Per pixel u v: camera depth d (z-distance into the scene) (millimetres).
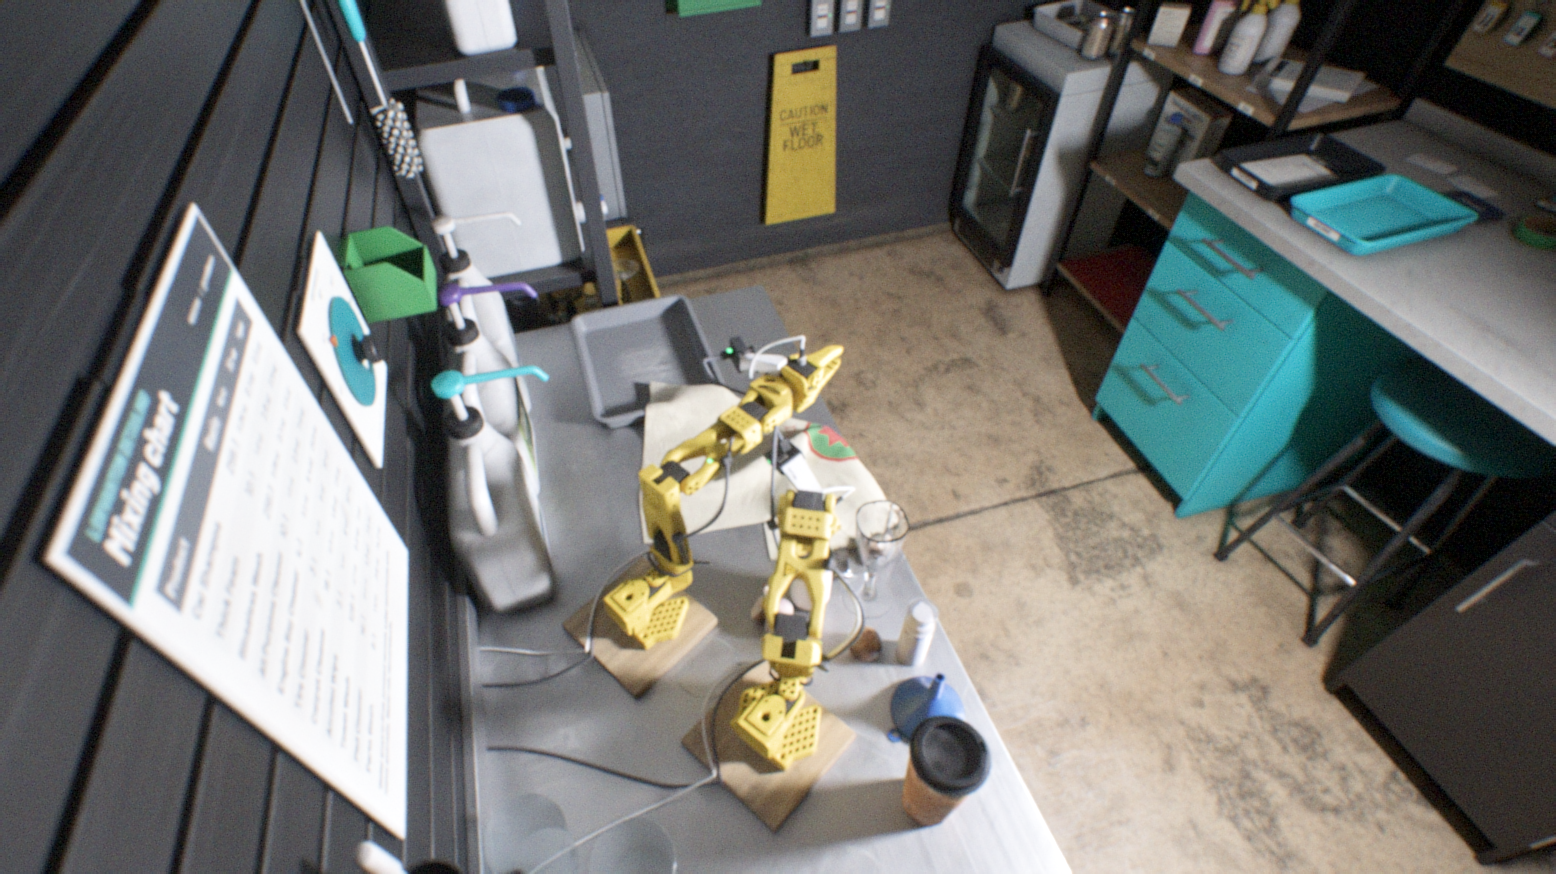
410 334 1146
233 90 666
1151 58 2195
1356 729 1795
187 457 445
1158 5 2559
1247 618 1997
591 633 1030
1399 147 1826
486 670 1034
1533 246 1537
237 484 496
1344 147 1769
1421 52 1838
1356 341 1775
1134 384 2239
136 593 373
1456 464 1510
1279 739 1787
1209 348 1940
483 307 1251
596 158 2120
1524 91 1681
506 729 976
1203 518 2216
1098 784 1739
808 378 980
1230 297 1843
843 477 1208
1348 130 1894
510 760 949
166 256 490
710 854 866
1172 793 1719
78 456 367
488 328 1230
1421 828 1652
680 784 909
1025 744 1808
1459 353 1348
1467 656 1505
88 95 455
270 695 477
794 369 988
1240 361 1857
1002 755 923
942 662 1008
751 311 1530
